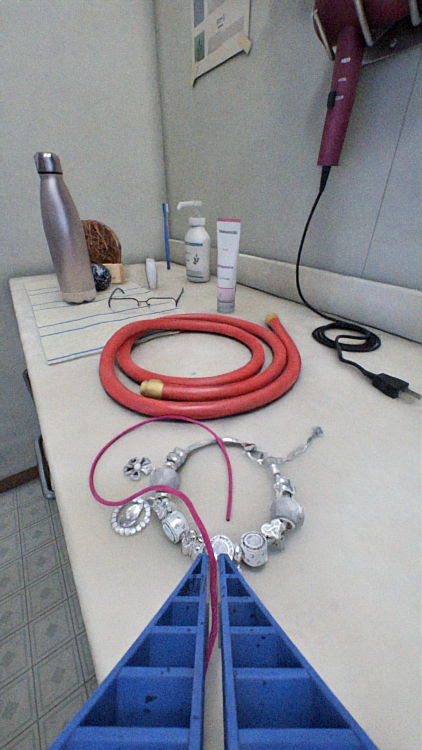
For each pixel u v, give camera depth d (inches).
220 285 20.71
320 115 18.50
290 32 18.50
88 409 11.68
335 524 7.51
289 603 6.03
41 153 18.29
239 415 11.36
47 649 27.57
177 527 6.85
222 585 4.08
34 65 25.98
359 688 4.95
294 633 5.60
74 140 29.90
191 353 15.99
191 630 3.25
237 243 19.02
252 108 22.63
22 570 33.55
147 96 31.77
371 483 8.61
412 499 8.14
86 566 6.64
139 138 33.09
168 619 3.64
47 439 10.26
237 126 24.41
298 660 2.85
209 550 4.81
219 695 4.89
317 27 13.91
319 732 2.19
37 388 13.00
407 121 14.94
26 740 22.80
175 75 29.09
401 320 17.45
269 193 23.71
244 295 25.86
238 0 20.71
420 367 14.65
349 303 19.96
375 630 5.64
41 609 30.32
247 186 25.48
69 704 24.50
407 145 15.24
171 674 2.70
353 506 7.96
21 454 41.87
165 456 9.53
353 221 18.76
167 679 2.67
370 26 13.16
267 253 25.85
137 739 2.15
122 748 2.13
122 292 25.37
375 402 12.09
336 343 15.83
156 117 33.12
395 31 14.10
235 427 10.75
